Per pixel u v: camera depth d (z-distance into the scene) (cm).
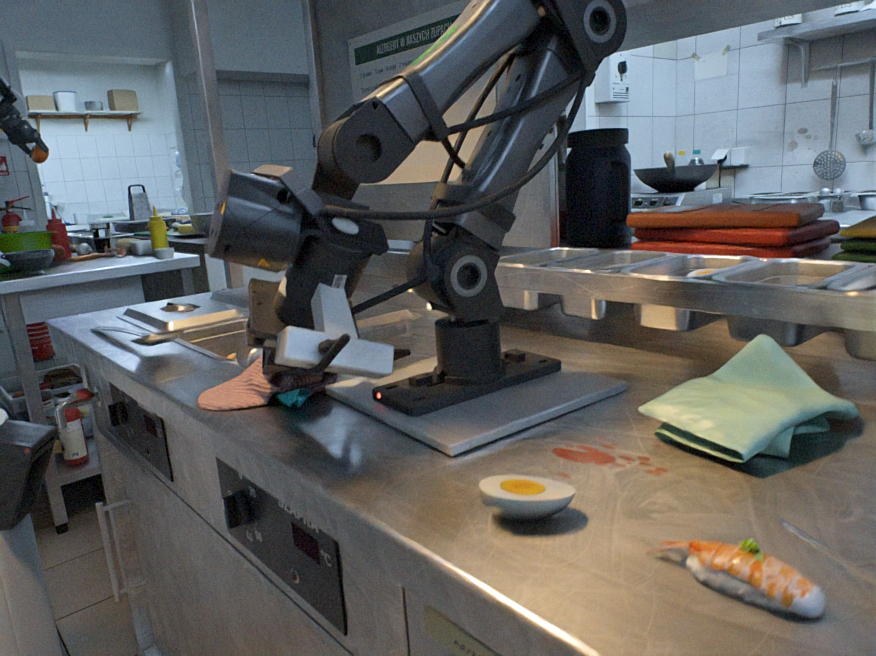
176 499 92.7
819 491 42.4
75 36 428.8
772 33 247.1
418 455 51.9
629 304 81.8
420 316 101.1
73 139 740.4
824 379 62.7
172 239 272.4
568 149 273.6
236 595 82.1
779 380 55.0
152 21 457.9
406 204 132.8
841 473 44.5
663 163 305.4
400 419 56.9
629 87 267.8
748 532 38.3
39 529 227.8
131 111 751.1
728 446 45.6
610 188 120.9
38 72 710.7
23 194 421.2
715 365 69.0
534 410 56.9
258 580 73.6
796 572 31.9
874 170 251.5
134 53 451.7
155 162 800.8
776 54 269.3
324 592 60.5
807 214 93.7
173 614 119.6
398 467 50.0
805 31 238.7
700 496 42.8
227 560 82.1
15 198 418.6
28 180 421.9
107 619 177.0
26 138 235.0
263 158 524.0
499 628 35.0
